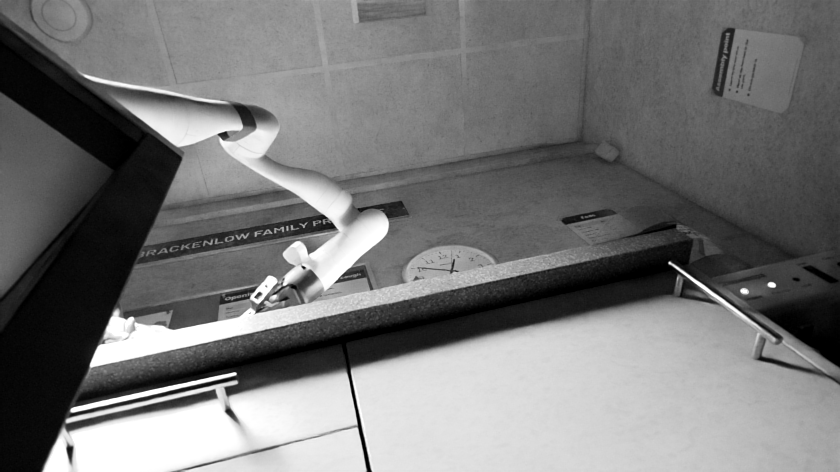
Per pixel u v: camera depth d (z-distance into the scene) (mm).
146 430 562
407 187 2283
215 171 2268
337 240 1073
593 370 587
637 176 2187
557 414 536
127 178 391
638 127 2171
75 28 1887
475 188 2213
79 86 448
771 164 1587
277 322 647
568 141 2618
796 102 1471
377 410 561
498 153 2553
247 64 2114
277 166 1099
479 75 2367
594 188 2116
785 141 1527
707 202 1871
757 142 1621
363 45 2190
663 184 2085
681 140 1941
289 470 503
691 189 1937
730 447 486
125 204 363
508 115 2486
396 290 688
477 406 554
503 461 492
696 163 1889
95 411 536
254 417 566
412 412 554
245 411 575
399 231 1923
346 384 599
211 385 557
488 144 2527
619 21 2165
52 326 239
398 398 573
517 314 687
